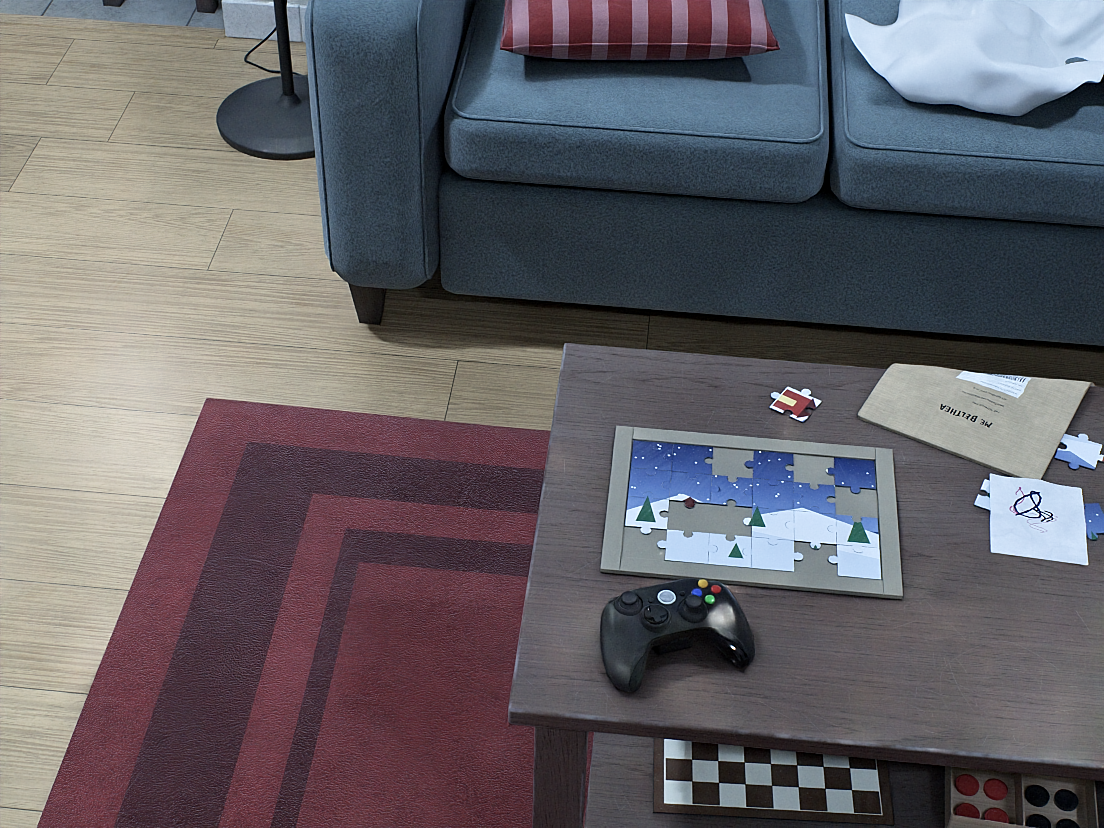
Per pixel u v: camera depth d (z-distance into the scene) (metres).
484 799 2.043
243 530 2.371
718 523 1.795
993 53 2.384
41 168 3.046
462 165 2.440
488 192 2.499
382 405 2.585
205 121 3.175
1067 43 2.502
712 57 2.435
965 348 2.718
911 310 2.560
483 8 2.623
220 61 3.339
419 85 2.371
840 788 1.905
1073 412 1.930
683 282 2.569
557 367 2.661
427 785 2.056
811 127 2.380
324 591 2.288
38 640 2.223
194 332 2.707
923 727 1.602
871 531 1.788
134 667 2.183
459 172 2.454
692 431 1.907
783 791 1.901
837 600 1.720
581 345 2.017
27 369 2.631
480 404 2.592
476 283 2.612
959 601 1.723
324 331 2.716
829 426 1.918
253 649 2.209
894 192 2.391
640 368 1.988
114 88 3.256
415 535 2.370
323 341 2.697
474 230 2.545
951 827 1.851
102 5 3.498
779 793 1.899
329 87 2.372
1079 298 2.513
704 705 1.616
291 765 2.073
